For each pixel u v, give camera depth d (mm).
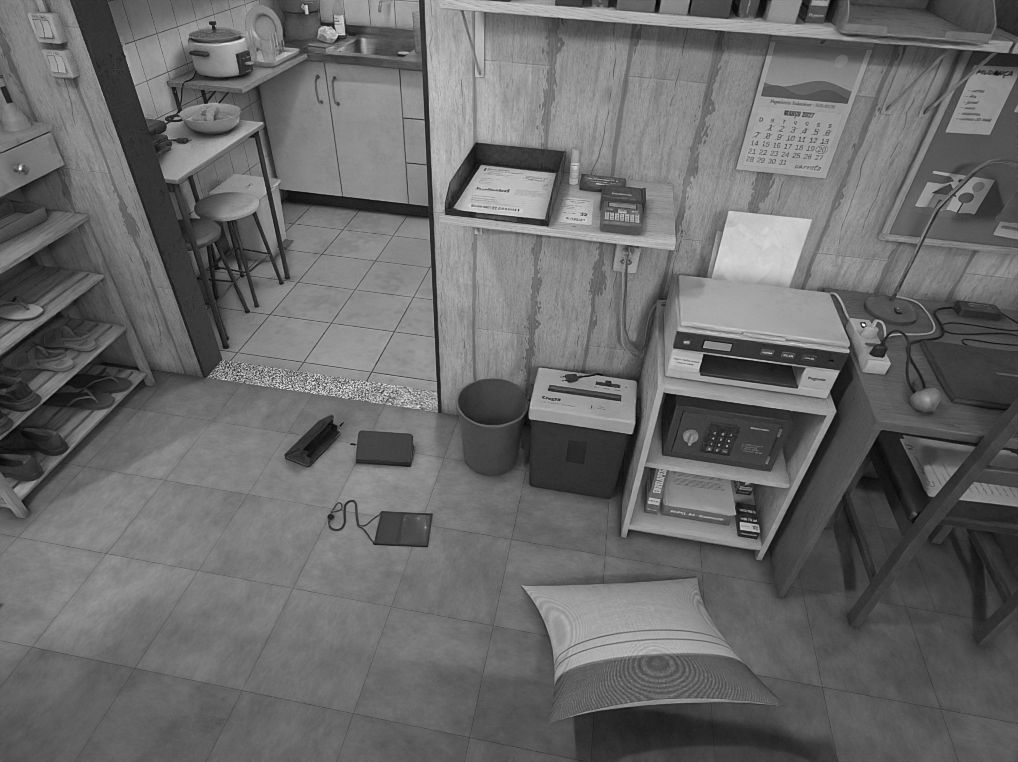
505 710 1603
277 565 1900
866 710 1639
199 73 2769
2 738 1507
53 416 2264
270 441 2296
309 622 1764
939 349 1572
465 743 1539
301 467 2206
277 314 2924
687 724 1594
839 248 1771
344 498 2108
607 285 1973
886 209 1682
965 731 1608
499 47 1598
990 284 1761
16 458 2047
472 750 1528
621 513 2106
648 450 1770
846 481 1549
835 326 1550
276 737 1533
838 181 1659
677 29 1506
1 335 1892
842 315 1717
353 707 1594
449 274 2048
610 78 1599
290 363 2649
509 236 1926
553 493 2161
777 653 1749
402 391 2540
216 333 2791
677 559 1974
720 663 1476
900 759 1551
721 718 1609
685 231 1818
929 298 1817
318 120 3461
